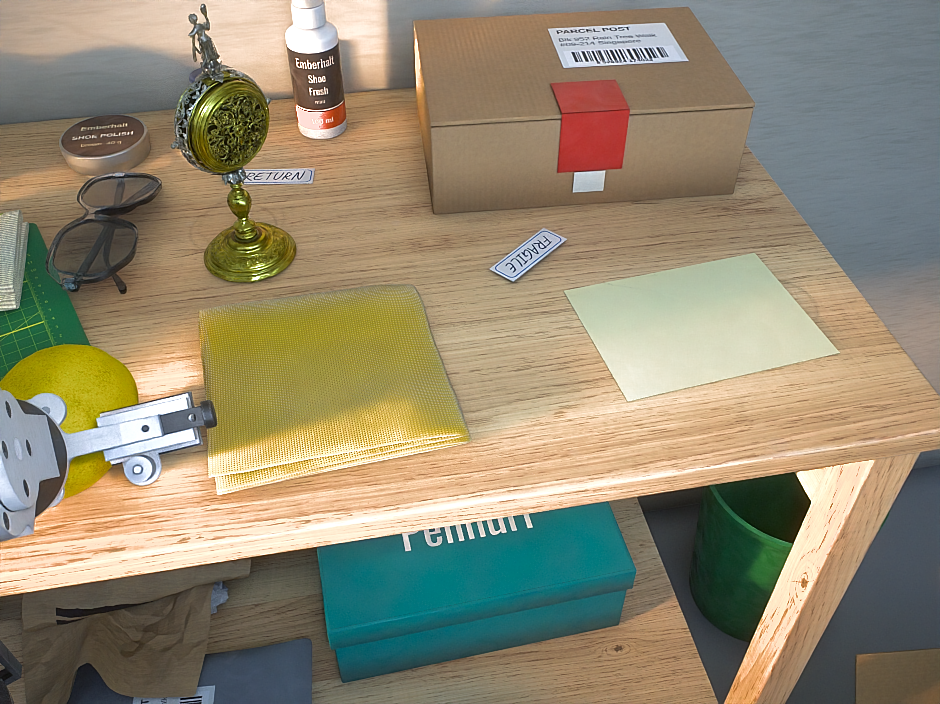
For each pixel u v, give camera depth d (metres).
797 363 0.583
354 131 0.790
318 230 0.686
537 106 0.661
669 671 1.001
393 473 0.519
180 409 0.416
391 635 0.936
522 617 0.978
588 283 0.641
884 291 1.174
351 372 0.565
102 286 0.638
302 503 0.504
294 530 0.492
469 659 1.011
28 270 0.647
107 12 0.755
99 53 0.777
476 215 0.700
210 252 0.653
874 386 0.569
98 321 0.612
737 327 0.607
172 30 0.775
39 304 0.620
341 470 0.520
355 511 0.500
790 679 0.782
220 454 0.513
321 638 1.029
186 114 0.571
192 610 1.022
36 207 0.707
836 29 0.896
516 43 0.735
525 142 0.665
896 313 1.208
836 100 0.954
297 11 0.710
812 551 0.660
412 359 0.574
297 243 0.674
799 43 0.899
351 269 0.652
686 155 0.689
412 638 0.957
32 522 0.318
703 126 0.673
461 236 0.681
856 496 0.595
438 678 0.995
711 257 0.662
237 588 1.076
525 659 1.011
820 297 0.630
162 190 0.724
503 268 0.649
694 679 0.994
